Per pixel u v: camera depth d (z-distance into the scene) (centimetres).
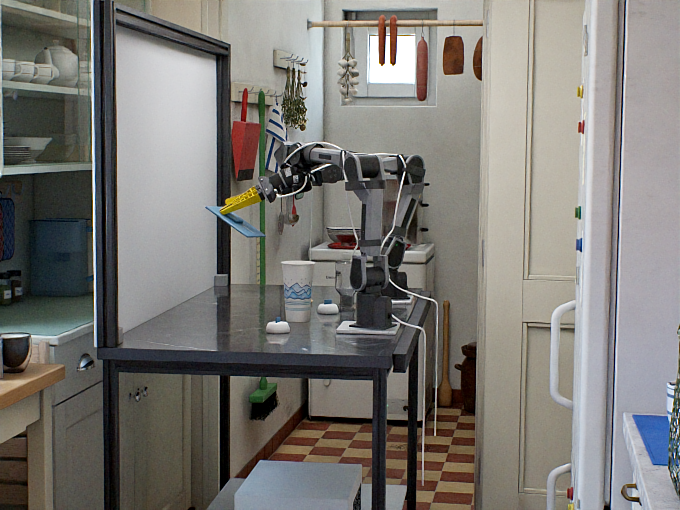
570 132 396.3
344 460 525.2
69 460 319.4
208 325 317.4
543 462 408.1
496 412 408.6
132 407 366.1
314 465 347.3
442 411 621.7
